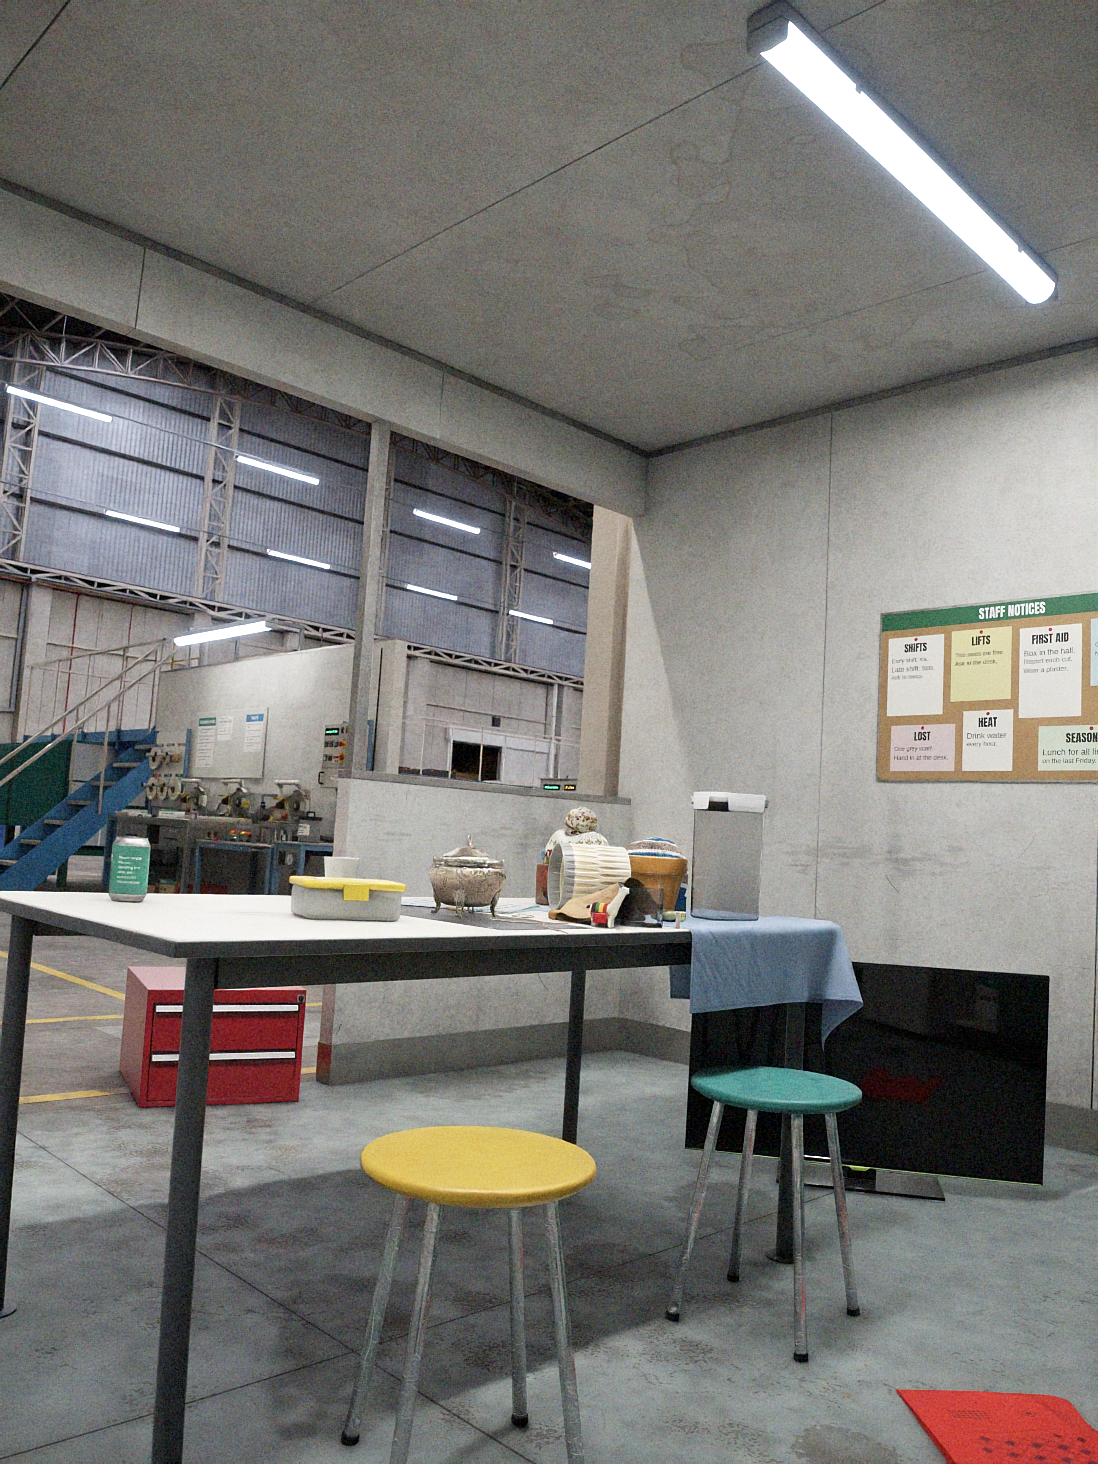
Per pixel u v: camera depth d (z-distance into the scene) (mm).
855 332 3847
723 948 2215
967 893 3863
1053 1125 3560
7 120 2884
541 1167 1506
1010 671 3835
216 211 3302
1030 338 3792
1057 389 3823
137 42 2565
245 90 2730
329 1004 3914
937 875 3949
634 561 5159
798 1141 2036
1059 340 3790
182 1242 1455
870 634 4247
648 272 3531
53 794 11688
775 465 4650
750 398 4480
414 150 2952
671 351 4096
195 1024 1482
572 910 2161
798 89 2613
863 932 4130
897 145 2681
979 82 2536
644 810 4951
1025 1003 2995
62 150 3014
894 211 3095
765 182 3002
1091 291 3444
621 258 3455
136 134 2930
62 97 2781
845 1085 2169
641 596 5104
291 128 2879
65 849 9960
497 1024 4422
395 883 1915
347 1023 3928
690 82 2615
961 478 4048
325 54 2585
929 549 4110
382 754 7664
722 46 2484
